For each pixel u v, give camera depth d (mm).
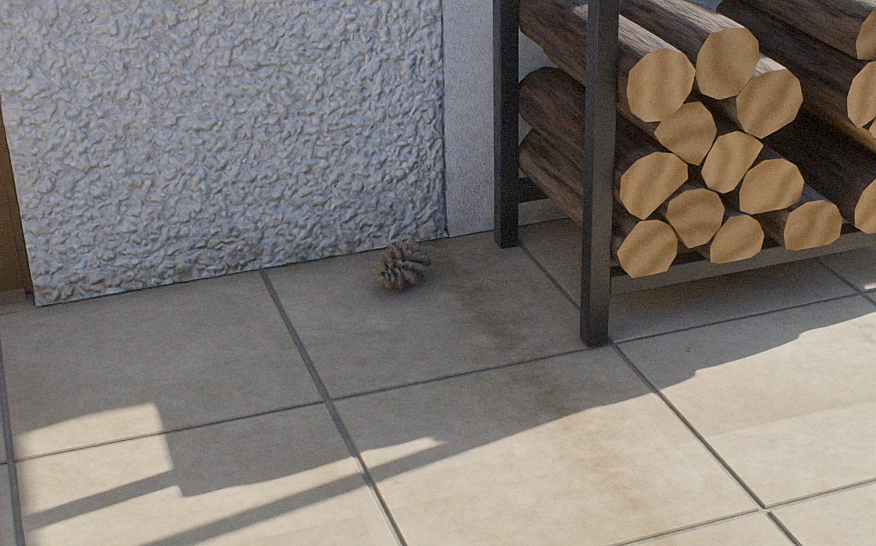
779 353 1543
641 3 1548
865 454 1362
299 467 1374
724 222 1534
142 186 1673
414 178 1785
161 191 1683
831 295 1660
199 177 1691
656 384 1493
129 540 1275
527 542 1257
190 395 1500
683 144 1475
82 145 1627
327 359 1562
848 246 1626
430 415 1452
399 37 1695
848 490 1314
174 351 1587
